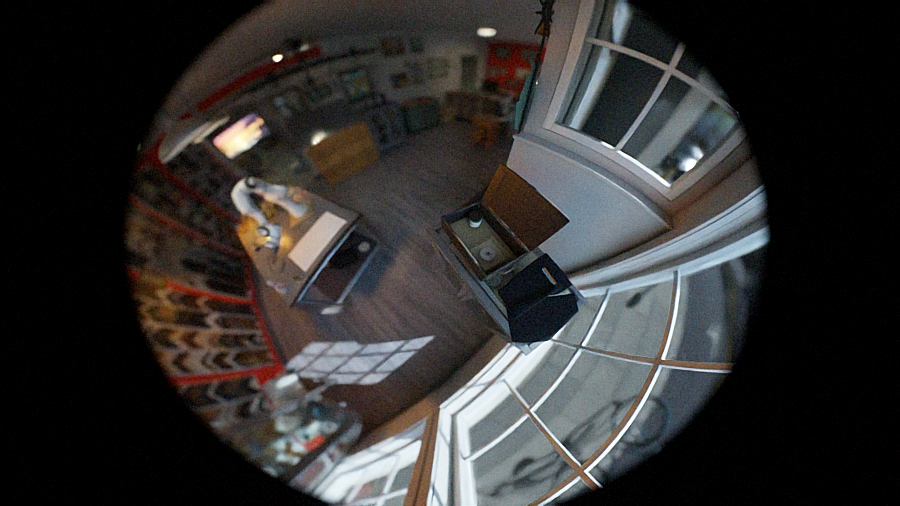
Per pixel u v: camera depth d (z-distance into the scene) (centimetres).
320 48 115.8
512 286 65.0
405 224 219.7
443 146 328.7
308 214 126.8
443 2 61.2
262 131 150.0
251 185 67.6
